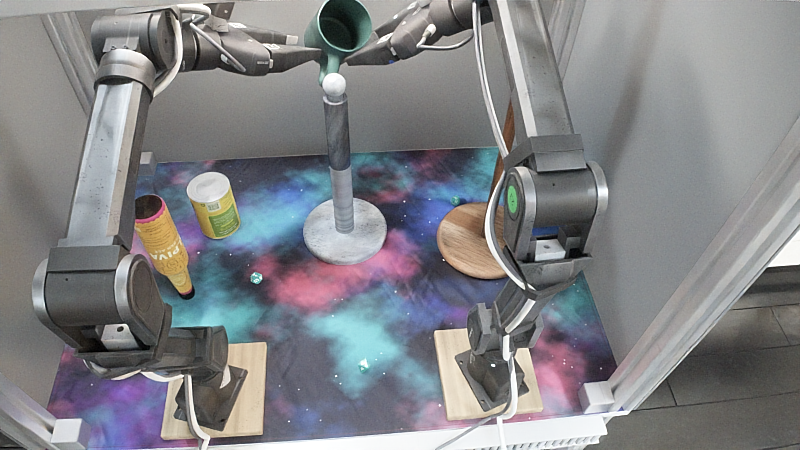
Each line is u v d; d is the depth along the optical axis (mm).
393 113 1109
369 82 1045
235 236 1025
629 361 751
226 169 1138
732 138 572
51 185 855
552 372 866
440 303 944
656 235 739
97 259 437
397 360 873
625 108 803
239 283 957
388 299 946
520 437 801
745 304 2032
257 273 950
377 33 824
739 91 555
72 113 933
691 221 657
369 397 832
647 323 774
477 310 712
